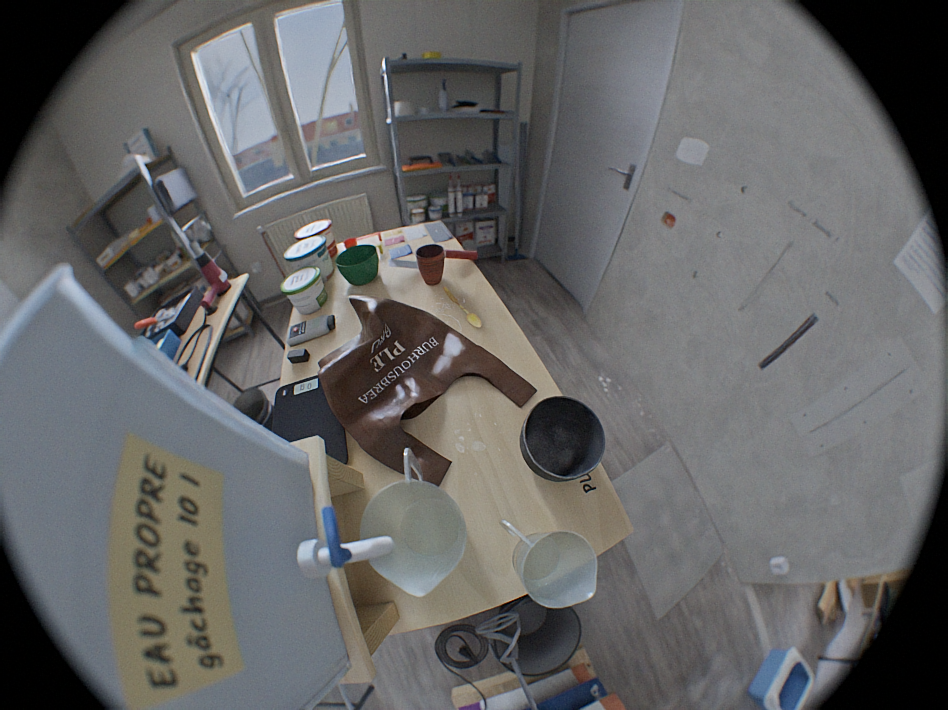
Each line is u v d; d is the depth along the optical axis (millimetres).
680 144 570
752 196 410
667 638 510
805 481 357
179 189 708
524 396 461
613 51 534
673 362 1041
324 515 153
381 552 163
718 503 798
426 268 610
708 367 837
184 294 647
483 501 356
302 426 409
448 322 585
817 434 332
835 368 265
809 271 305
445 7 571
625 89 644
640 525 888
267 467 155
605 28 457
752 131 278
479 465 391
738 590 528
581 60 714
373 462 393
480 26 711
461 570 294
